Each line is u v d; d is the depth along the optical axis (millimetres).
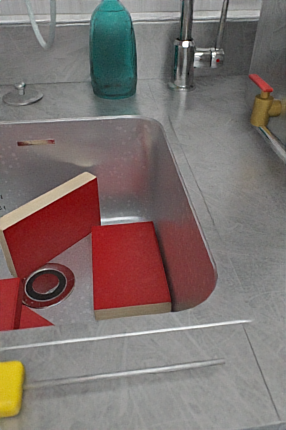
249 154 480
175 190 469
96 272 549
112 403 232
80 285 563
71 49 651
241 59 703
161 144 551
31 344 263
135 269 554
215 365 252
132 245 595
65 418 225
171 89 658
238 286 305
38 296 545
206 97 634
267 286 307
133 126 582
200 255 367
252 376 246
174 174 470
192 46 613
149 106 602
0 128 556
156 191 617
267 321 280
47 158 597
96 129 578
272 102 460
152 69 692
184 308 450
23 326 476
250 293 301
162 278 540
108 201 664
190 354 259
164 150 529
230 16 661
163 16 651
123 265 560
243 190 416
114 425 222
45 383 232
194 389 239
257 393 237
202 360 255
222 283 308
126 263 563
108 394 236
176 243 478
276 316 284
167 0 636
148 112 581
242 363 253
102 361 254
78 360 255
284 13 441
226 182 429
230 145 499
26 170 605
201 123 553
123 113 577
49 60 658
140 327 274
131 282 534
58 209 563
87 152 599
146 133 585
